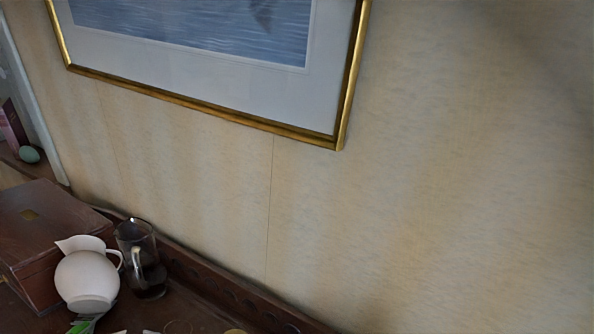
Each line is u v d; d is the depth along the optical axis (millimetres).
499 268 488
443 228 505
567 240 424
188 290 970
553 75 355
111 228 929
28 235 879
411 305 609
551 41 342
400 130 471
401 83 442
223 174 726
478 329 557
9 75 1294
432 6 385
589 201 392
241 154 666
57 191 1031
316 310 774
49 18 814
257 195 696
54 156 1174
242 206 741
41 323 892
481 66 387
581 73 341
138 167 915
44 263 846
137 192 987
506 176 426
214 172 740
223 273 859
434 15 388
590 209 395
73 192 1275
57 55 873
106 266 806
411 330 639
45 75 959
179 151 776
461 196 468
